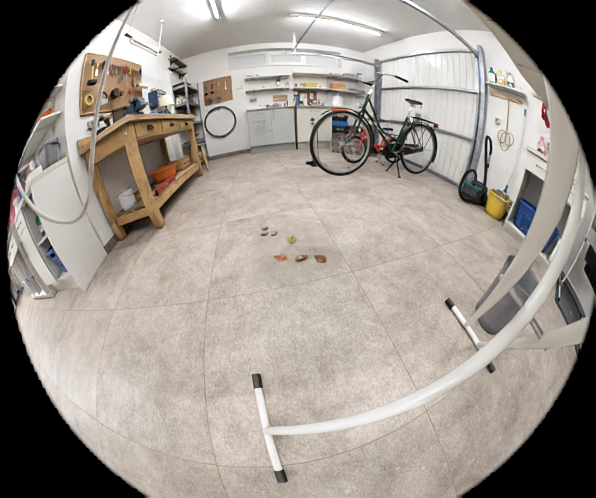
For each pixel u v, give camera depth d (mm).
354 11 814
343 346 500
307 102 3016
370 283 692
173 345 474
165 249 908
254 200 1349
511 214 907
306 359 473
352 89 2744
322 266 779
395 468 159
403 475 127
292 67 2430
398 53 1586
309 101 3008
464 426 183
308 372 441
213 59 1885
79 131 344
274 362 466
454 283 642
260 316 594
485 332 420
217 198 1447
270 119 2783
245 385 403
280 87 2550
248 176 1898
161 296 639
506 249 786
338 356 475
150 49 512
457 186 1798
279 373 439
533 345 58
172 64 1387
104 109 521
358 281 705
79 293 546
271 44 1967
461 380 112
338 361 463
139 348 429
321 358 474
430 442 194
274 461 211
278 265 791
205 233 1018
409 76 1718
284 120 2857
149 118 759
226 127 2964
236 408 343
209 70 2033
